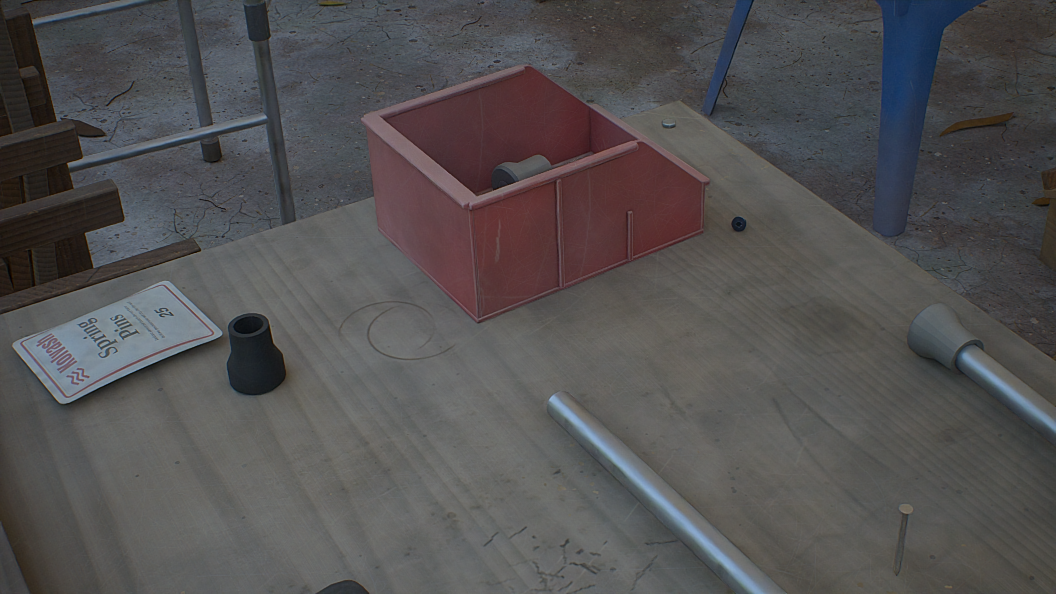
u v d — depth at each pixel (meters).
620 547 0.877
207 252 1.150
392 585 0.859
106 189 1.442
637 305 1.072
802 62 3.129
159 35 3.358
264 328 0.990
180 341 1.038
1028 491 0.901
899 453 0.934
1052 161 2.767
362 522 0.902
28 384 1.025
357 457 0.950
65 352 1.029
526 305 1.077
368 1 3.464
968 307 1.055
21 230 1.417
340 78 3.153
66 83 3.183
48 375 1.017
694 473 0.926
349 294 1.097
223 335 1.062
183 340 1.039
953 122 2.899
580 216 1.066
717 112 2.968
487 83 1.150
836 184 2.730
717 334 1.041
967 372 0.968
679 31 3.272
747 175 1.212
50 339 1.044
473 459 0.944
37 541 0.900
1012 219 2.614
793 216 1.160
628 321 1.057
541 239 1.056
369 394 1.002
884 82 2.498
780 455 0.936
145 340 1.034
